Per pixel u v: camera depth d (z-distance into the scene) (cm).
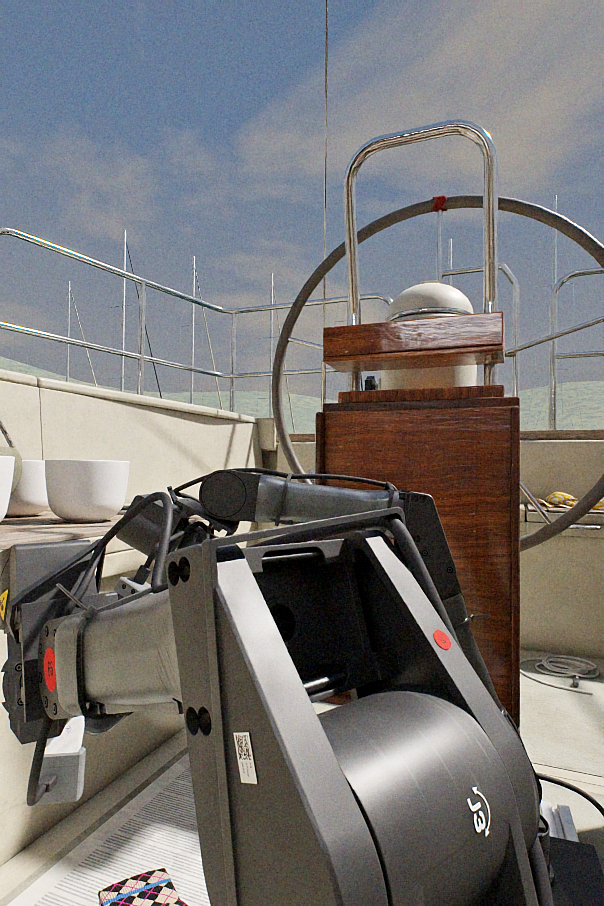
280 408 146.8
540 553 163.6
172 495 68.0
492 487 93.2
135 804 84.8
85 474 97.0
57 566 41.1
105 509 99.8
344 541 21.9
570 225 121.6
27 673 36.3
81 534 83.1
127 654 24.4
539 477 199.2
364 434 101.9
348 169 105.1
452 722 16.9
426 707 17.3
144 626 23.3
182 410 192.0
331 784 13.4
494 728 17.5
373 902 12.3
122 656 24.8
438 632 19.4
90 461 97.3
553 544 162.3
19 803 74.4
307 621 21.4
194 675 16.8
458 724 16.9
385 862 12.8
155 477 178.5
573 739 108.1
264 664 14.9
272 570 21.2
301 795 12.9
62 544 41.9
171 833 78.1
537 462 199.6
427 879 13.4
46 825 78.7
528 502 200.2
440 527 61.8
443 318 92.2
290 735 13.8
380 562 20.6
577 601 159.5
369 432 101.5
